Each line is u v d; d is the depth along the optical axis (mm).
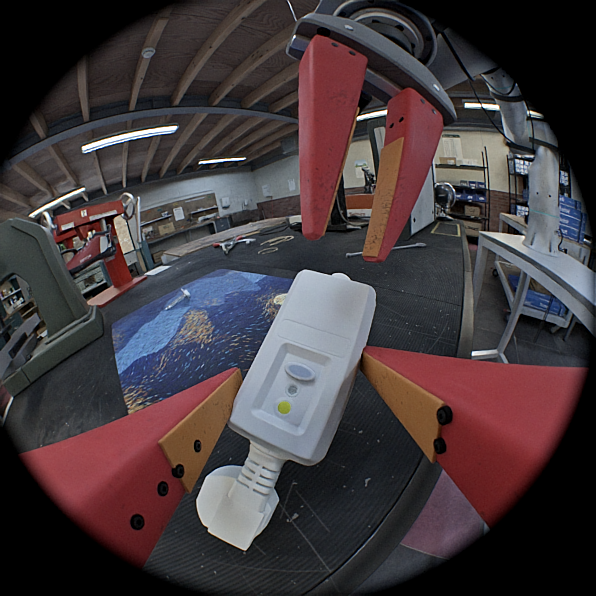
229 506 60
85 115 847
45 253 230
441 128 77
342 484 95
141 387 201
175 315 377
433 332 208
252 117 2988
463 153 2438
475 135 2005
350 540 55
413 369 52
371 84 81
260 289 418
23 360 170
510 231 2272
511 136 208
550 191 165
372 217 95
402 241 589
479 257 534
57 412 138
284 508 84
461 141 2323
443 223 827
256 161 6819
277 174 6433
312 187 73
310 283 108
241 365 225
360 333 89
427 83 60
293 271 487
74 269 424
